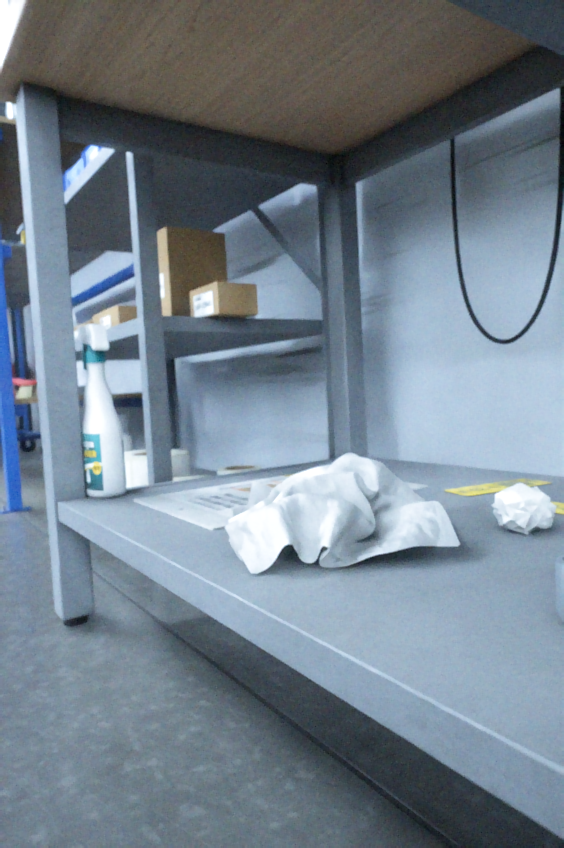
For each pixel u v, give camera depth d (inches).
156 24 29.29
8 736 24.92
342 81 35.76
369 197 51.86
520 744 9.94
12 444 74.22
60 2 27.30
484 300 42.99
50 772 22.38
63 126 35.76
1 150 81.08
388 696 12.45
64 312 35.49
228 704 26.53
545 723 10.50
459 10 29.44
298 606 16.64
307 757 22.47
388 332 51.24
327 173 47.01
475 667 12.64
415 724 11.85
